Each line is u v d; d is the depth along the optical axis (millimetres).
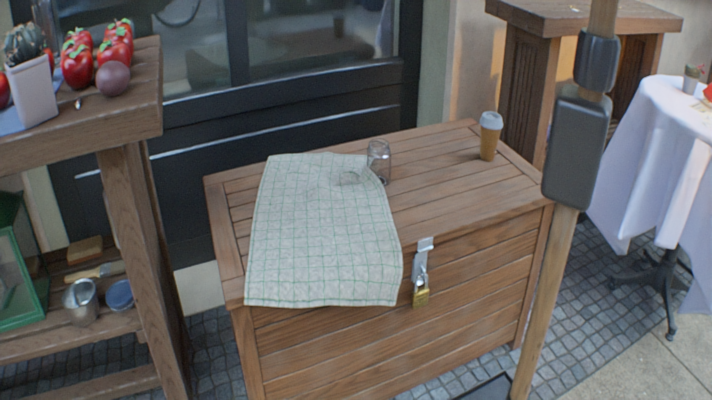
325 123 1899
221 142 1736
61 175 1505
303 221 1153
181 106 1610
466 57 1757
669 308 1580
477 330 1410
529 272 1409
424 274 1143
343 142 1973
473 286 1304
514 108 1725
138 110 777
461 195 1259
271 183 1295
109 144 776
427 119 2011
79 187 1547
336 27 3354
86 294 1055
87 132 749
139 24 2742
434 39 1836
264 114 1776
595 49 504
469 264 1254
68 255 1162
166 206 1739
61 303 1052
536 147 1623
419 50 1944
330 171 1348
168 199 1731
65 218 1572
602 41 497
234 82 1667
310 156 1416
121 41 884
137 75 912
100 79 773
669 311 1572
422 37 1924
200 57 3015
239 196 1250
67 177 1518
